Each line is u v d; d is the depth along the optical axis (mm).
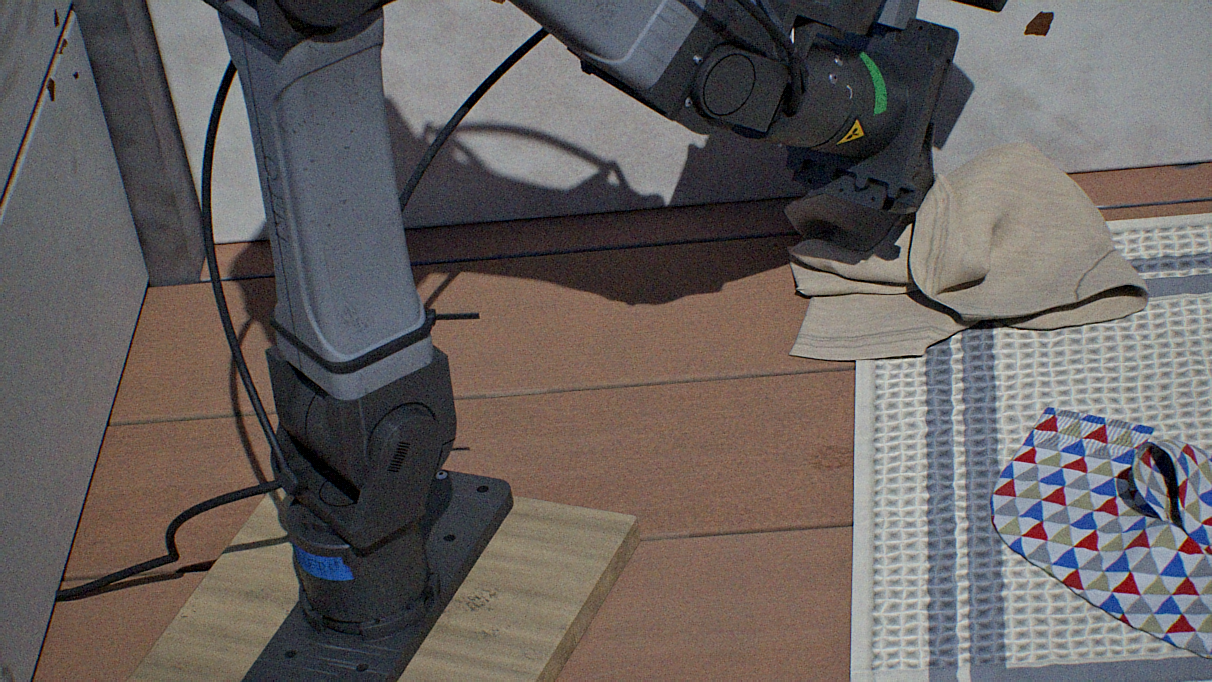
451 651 1686
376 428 1626
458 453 1842
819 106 1716
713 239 1971
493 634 1691
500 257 1989
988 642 1657
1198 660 1626
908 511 1745
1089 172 1967
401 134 1979
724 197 1990
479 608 1709
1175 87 1925
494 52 1941
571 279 1957
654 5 1622
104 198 1928
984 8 1772
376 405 1617
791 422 1822
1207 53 1911
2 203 1751
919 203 1796
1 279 1734
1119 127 1944
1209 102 1930
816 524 1754
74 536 1833
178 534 1822
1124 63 1918
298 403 1650
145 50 1939
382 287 1600
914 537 1728
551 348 1906
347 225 1573
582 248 1981
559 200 1999
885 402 1819
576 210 2003
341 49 1518
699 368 1872
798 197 1990
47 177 1824
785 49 1657
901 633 1672
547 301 1943
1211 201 1927
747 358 1873
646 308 1924
